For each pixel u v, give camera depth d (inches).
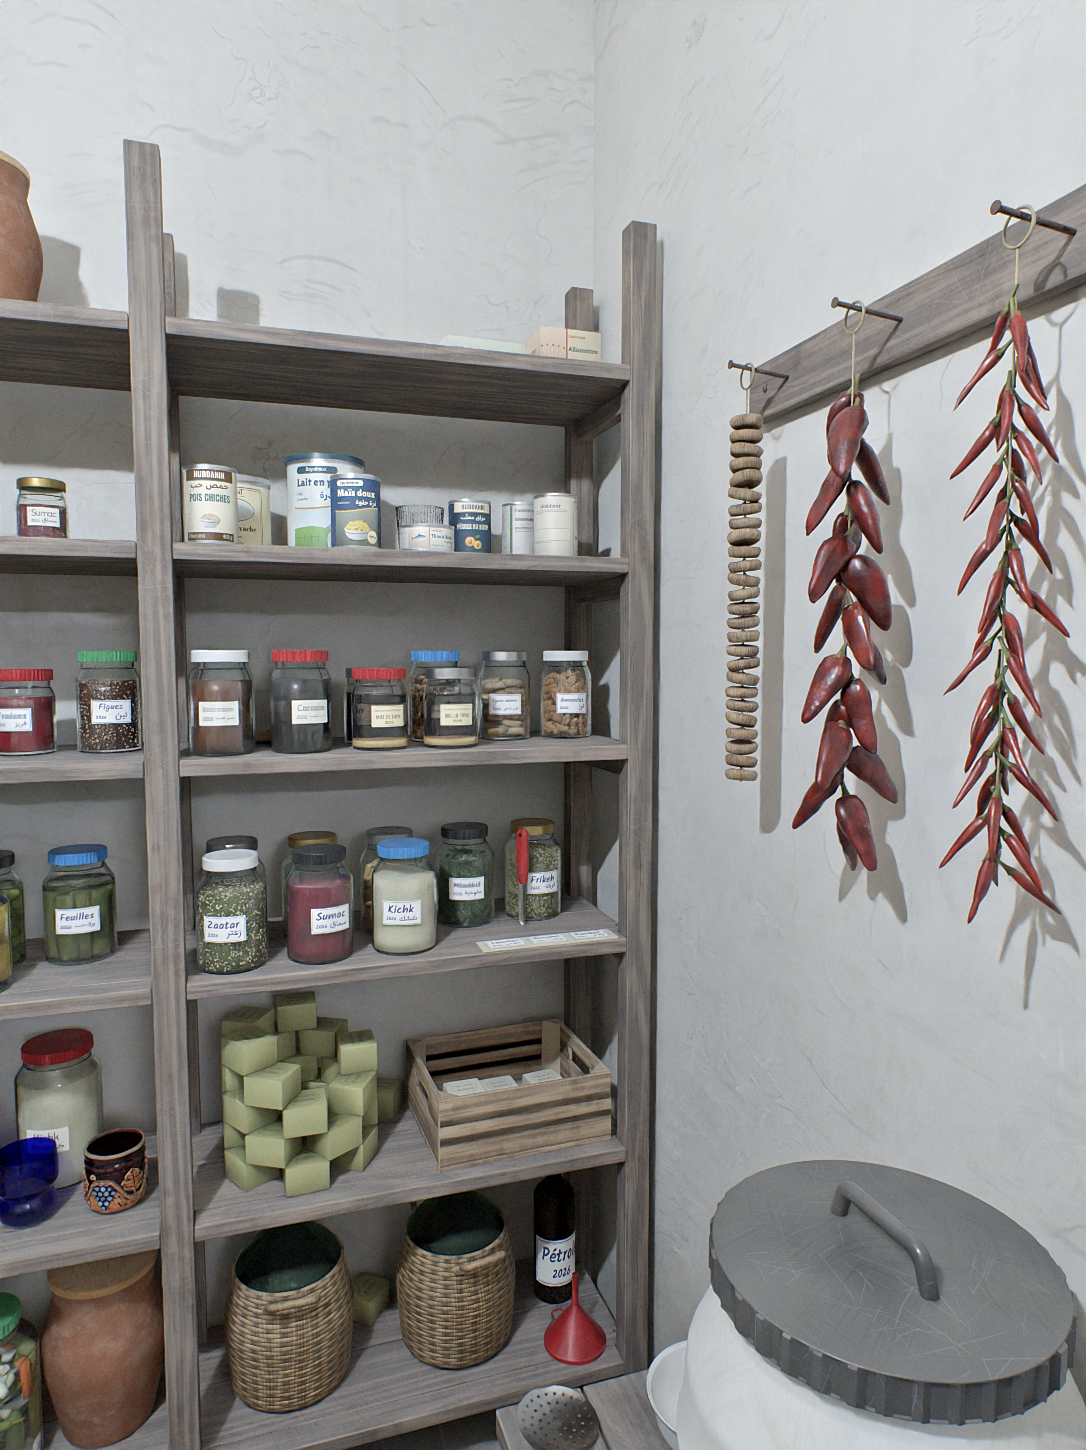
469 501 61.13
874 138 38.71
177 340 49.31
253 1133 55.23
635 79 60.96
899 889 38.41
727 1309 27.94
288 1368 56.44
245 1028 57.43
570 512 59.53
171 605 49.32
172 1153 51.40
